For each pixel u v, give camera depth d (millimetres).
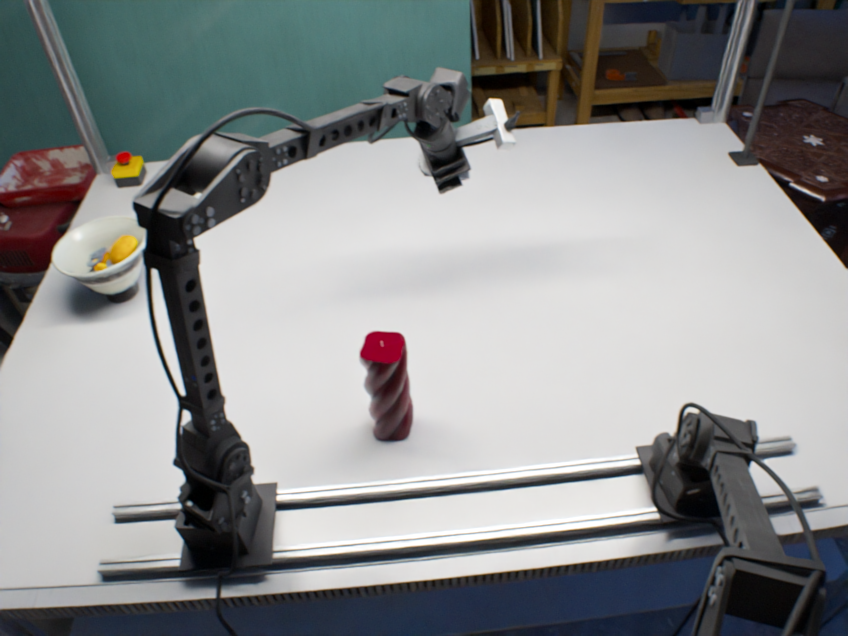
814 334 1224
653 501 901
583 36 3359
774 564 516
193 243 684
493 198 1584
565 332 1255
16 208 2021
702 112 1792
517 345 1236
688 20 3349
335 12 2042
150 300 709
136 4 1947
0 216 1994
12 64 2006
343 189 1638
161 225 647
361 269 1413
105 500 1027
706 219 1495
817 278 1338
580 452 1062
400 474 1046
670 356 1201
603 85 3041
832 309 1270
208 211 651
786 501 958
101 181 1727
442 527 977
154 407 1162
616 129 1805
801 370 1162
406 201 1589
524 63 2932
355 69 2168
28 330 1319
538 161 1697
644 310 1290
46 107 2113
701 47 2952
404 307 1323
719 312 1277
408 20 2084
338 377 1197
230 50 2077
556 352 1220
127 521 999
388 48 2136
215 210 663
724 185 1593
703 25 3048
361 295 1353
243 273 1420
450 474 1019
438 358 1221
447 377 1187
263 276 1410
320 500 1008
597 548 945
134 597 913
